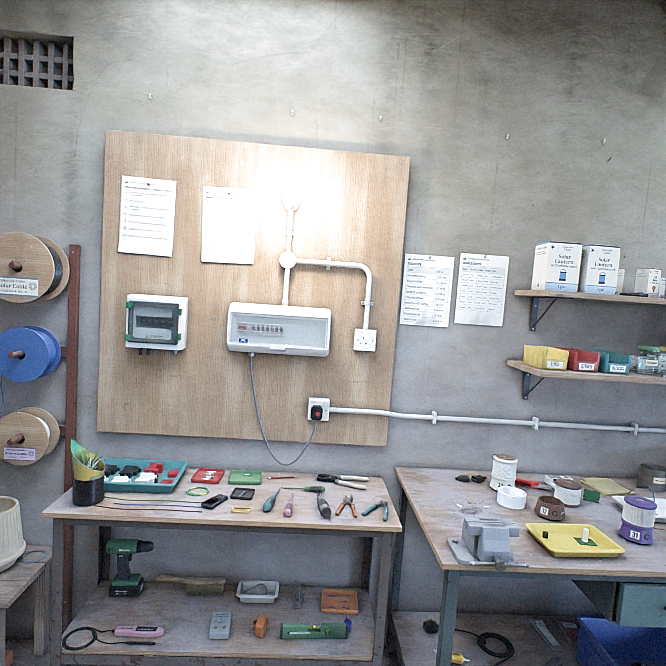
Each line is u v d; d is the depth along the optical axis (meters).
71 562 2.028
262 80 1.910
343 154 1.912
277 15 1.890
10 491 2.005
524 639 1.997
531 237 2.029
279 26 1.895
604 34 1.969
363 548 2.090
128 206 1.883
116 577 1.957
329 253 1.945
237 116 1.919
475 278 2.028
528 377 2.076
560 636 2.031
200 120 1.913
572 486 1.779
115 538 2.050
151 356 1.944
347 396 2.004
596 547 1.490
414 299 2.021
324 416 1.966
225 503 1.725
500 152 1.989
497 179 1.999
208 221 1.906
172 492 1.784
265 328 1.883
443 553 1.396
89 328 1.961
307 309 1.896
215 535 2.072
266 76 1.910
